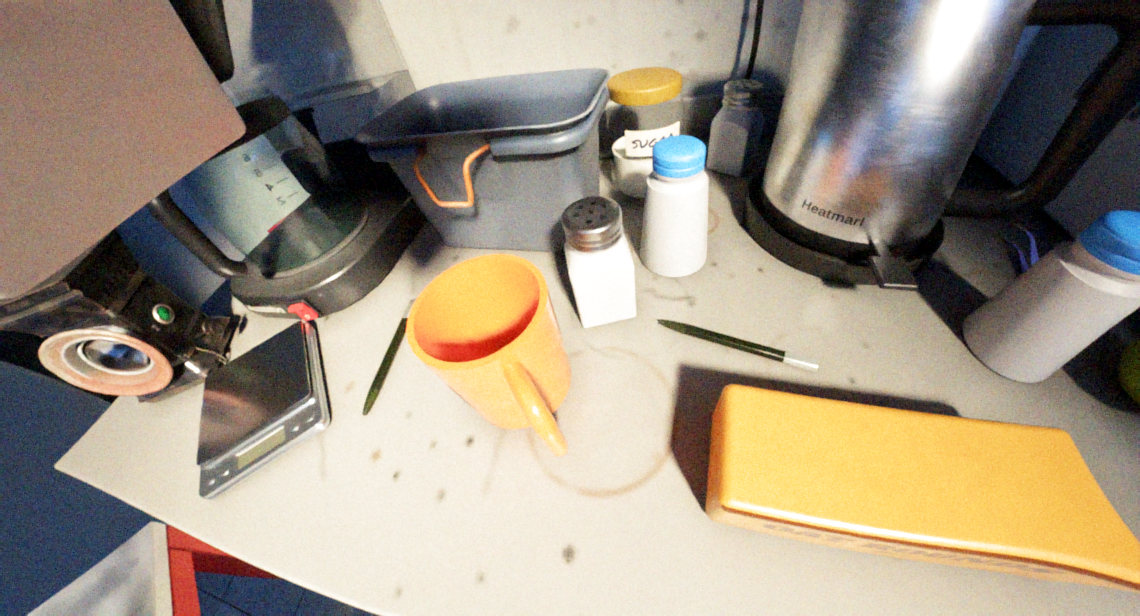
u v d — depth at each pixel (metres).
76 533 0.648
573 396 0.234
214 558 0.304
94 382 0.227
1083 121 0.154
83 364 0.219
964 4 0.142
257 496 0.208
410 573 0.171
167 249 0.882
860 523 0.124
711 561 0.159
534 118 0.328
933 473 0.129
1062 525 0.105
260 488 0.212
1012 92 0.284
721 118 0.357
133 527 0.748
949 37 0.153
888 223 0.228
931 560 0.130
